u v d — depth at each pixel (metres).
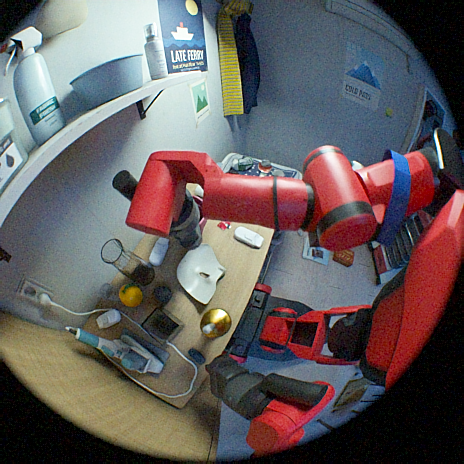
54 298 0.258
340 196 0.133
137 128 0.427
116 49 0.237
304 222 0.180
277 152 1.504
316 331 0.283
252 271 0.471
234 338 0.753
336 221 0.126
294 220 0.177
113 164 0.395
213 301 0.423
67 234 0.305
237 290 0.437
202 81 0.612
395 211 0.105
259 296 0.879
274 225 0.189
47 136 0.150
